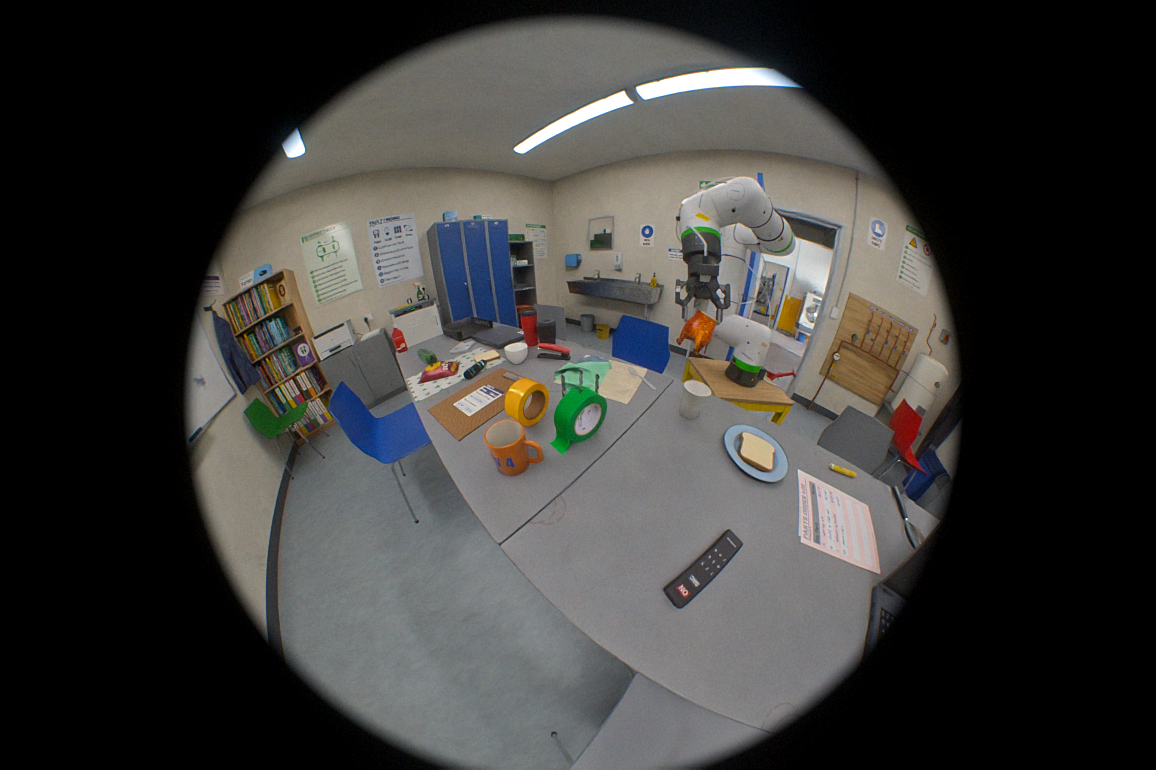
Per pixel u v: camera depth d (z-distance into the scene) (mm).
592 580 261
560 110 816
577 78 453
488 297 2451
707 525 314
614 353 1393
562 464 453
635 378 744
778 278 5801
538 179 2342
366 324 1747
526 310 963
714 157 1107
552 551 302
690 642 162
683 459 447
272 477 691
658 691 190
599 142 1344
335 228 974
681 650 156
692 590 217
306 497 848
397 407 1853
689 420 555
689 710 133
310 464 1109
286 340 933
